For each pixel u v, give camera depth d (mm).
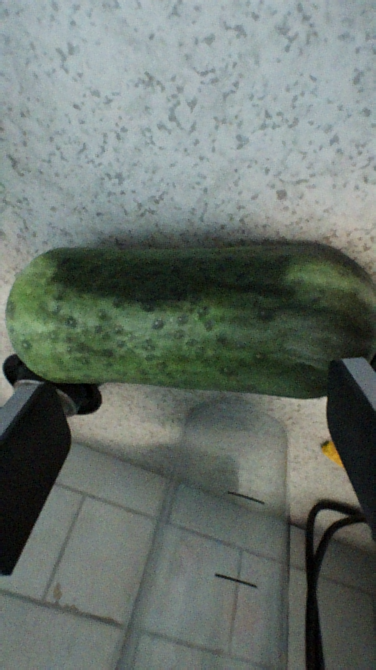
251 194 125
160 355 122
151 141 119
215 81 103
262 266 116
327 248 121
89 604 273
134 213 140
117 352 126
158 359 123
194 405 238
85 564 285
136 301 122
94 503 310
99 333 126
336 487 287
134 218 142
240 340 113
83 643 259
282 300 110
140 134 118
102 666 257
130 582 291
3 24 103
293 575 349
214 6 91
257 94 103
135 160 125
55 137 125
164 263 126
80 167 131
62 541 286
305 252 117
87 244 156
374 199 118
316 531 376
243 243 140
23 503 76
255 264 117
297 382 115
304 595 343
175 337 119
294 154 113
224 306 114
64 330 128
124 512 316
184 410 246
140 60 103
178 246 148
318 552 260
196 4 92
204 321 116
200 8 92
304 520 359
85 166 130
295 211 127
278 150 113
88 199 140
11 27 103
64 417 98
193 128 113
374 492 66
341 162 112
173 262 125
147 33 98
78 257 136
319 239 132
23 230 158
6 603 254
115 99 112
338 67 95
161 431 277
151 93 109
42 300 129
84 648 258
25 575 266
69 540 289
